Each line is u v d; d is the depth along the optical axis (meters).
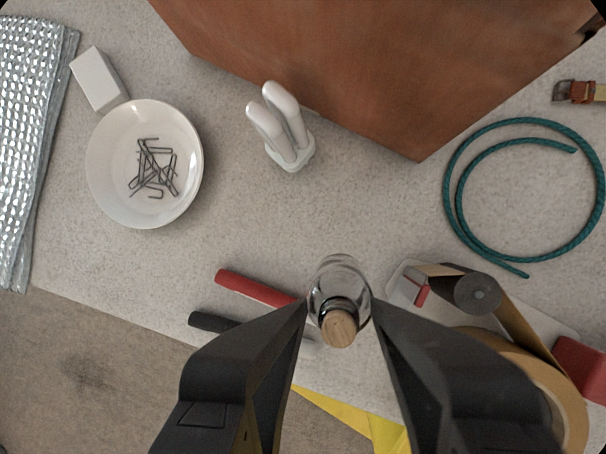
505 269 0.222
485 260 0.224
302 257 0.245
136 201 0.258
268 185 0.248
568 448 0.172
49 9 0.275
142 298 0.268
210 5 0.148
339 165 0.238
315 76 0.160
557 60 0.088
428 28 0.099
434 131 0.161
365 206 0.236
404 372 0.099
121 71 0.265
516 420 0.056
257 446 0.073
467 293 0.177
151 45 0.260
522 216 0.219
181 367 1.068
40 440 1.166
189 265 0.260
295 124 0.157
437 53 0.107
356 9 0.106
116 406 1.111
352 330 0.108
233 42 0.170
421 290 0.181
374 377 0.238
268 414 0.091
